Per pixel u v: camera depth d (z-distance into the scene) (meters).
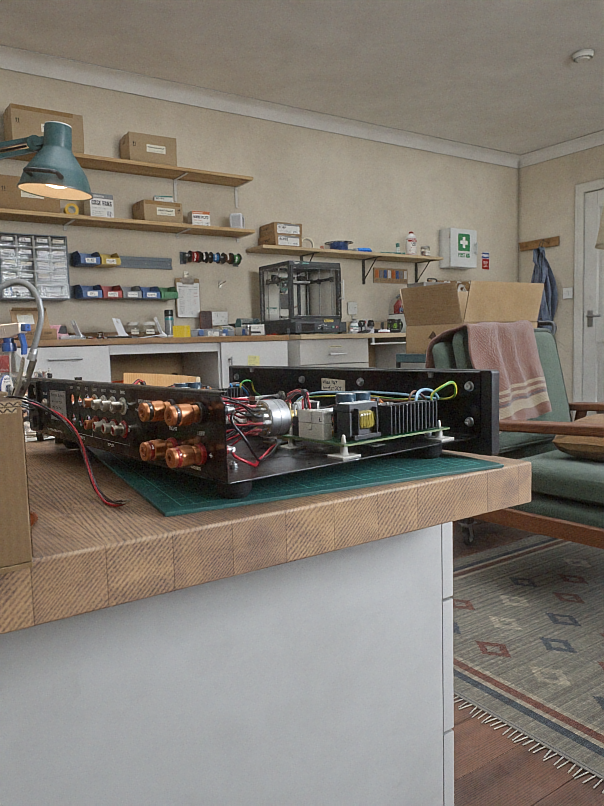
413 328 2.818
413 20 3.152
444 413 0.621
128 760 0.485
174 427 0.467
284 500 0.468
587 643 1.785
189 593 0.504
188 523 0.415
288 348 3.894
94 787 0.471
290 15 3.071
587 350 5.253
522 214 5.667
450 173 5.213
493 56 3.581
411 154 4.970
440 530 0.656
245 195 4.202
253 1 2.936
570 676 1.615
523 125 4.767
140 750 0.490
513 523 2.045
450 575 0.670
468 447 0.605
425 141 5.003
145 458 0.454
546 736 1.376
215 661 0.521
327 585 0.580
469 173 5.334
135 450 0.521
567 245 5.331
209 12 3.022
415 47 3.444
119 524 0.417
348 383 0.721
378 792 0.630
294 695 0.567
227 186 4.126
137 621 0.482
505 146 5.281
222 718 0.528
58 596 0.360
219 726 0.527
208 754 0.523
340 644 0.592
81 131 3.419
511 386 2.304
